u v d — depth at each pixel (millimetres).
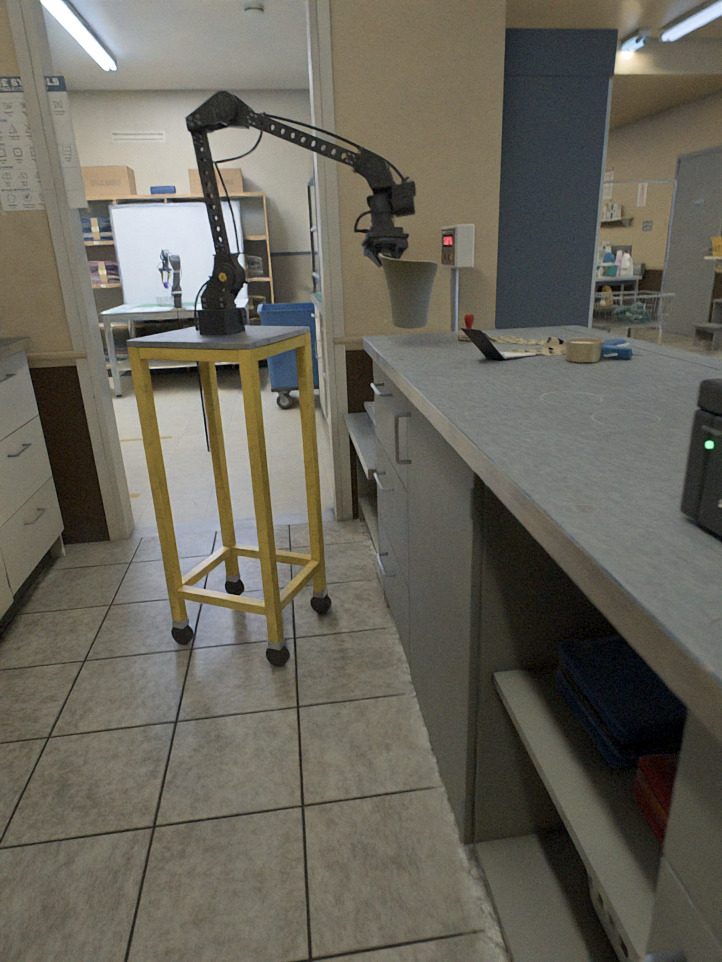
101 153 6125
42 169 2214
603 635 1034
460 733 1125
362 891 1197
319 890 1201
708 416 523
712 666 376
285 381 4769
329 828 1329
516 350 1455
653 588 462
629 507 603
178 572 1896
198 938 1125
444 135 2366
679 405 961
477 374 1245
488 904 1165
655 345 1506
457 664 1106
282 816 1362
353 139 2328
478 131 2377
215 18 4246
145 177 6246
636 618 447
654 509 596
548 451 772
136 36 4537
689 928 457
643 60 5066
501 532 941
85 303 2390
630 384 1112
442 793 1404
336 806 1381
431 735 1404
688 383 1103
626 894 672
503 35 2281
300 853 1276
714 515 527
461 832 1180
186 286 6183
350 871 1236
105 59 4747
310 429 1882
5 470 2079
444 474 1091
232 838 1315
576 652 946
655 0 4212
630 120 8447
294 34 4616
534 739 886
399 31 2232
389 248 1576
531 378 1190
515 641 1013
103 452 2582
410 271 1478
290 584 1900
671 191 7816
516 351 1440
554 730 901
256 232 6549
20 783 1473
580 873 1093
